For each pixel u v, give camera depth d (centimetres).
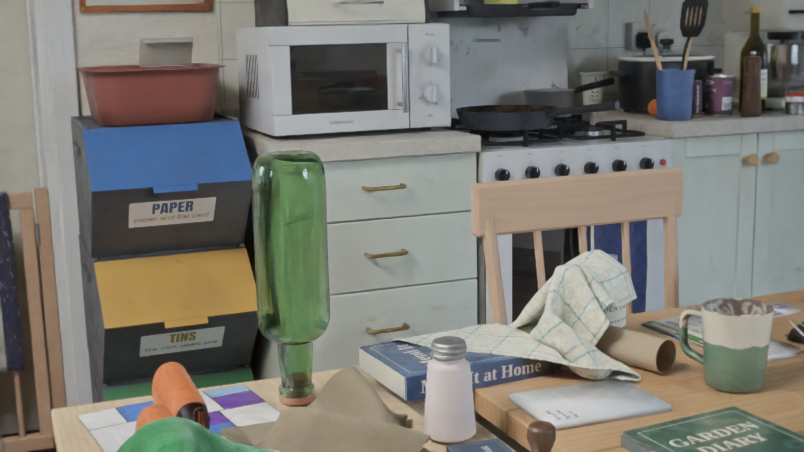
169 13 284.7
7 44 292.5
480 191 176.0
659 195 189.5
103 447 113.7
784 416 113.6
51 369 289.3
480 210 176.6
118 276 248.5
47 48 273.2
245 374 267.2
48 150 278.7
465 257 262.5
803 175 299.4
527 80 317.9
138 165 240.7
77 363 288.9
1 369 284.0
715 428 106.7
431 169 255.2
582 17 330.9
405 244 255.9
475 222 177.2
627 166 272.9
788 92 298.2
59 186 279.6
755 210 294.3
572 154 266.2
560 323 128.9
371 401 114.8
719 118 288.7
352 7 256.8
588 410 115.1
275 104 249.3
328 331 252.1
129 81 246.4
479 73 311.7
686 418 109.6
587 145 267.7
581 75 323.6
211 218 252.9
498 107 287.7
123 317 242.0
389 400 127.2
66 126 277.7
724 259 293.7
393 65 258.7
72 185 280.7
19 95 295.9
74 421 122.1
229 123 255.2
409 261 257.0
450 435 112.3
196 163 245.1
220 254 259.6
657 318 152.8
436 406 112.4
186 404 100.0
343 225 249.1
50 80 274.5
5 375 307.0
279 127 250.6
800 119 292.2
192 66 269.8
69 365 289.9
